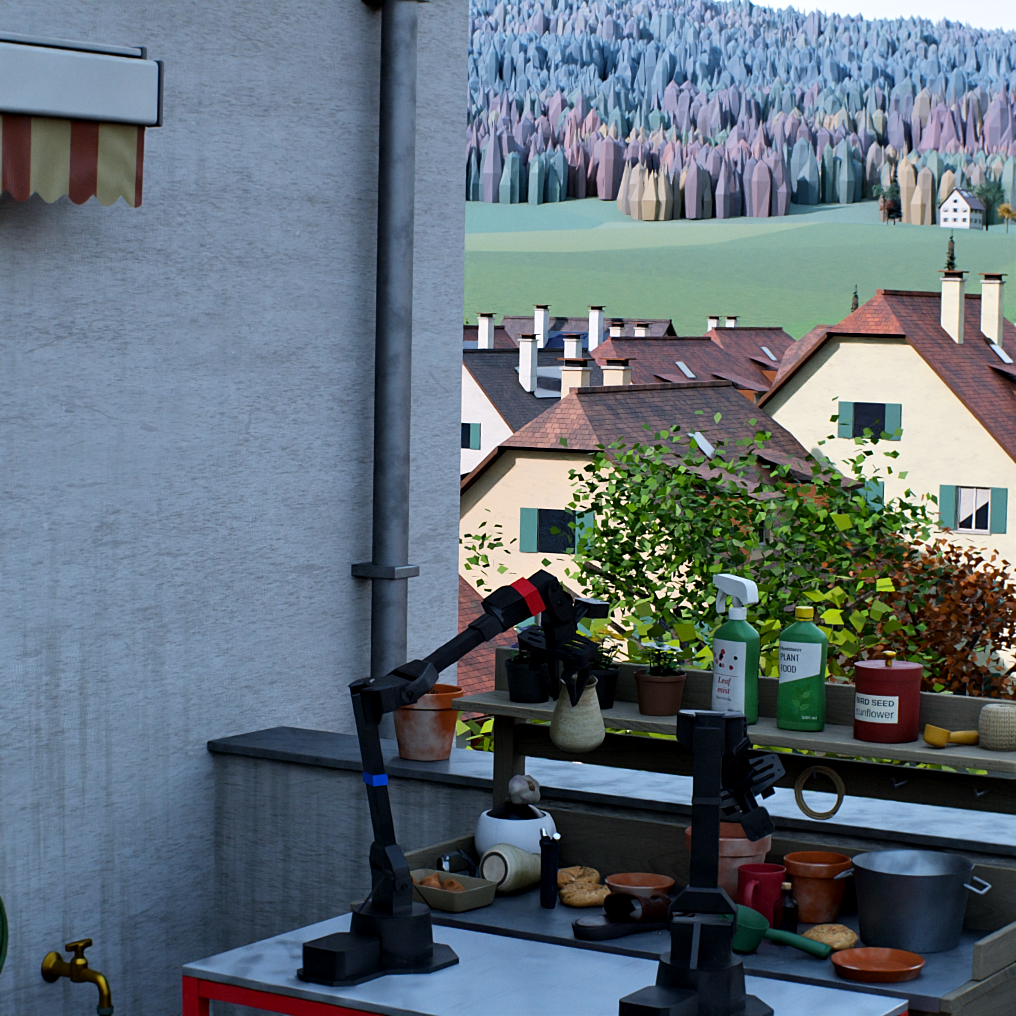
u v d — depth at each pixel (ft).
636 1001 12.203
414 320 19.282
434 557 19.699
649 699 15.141
